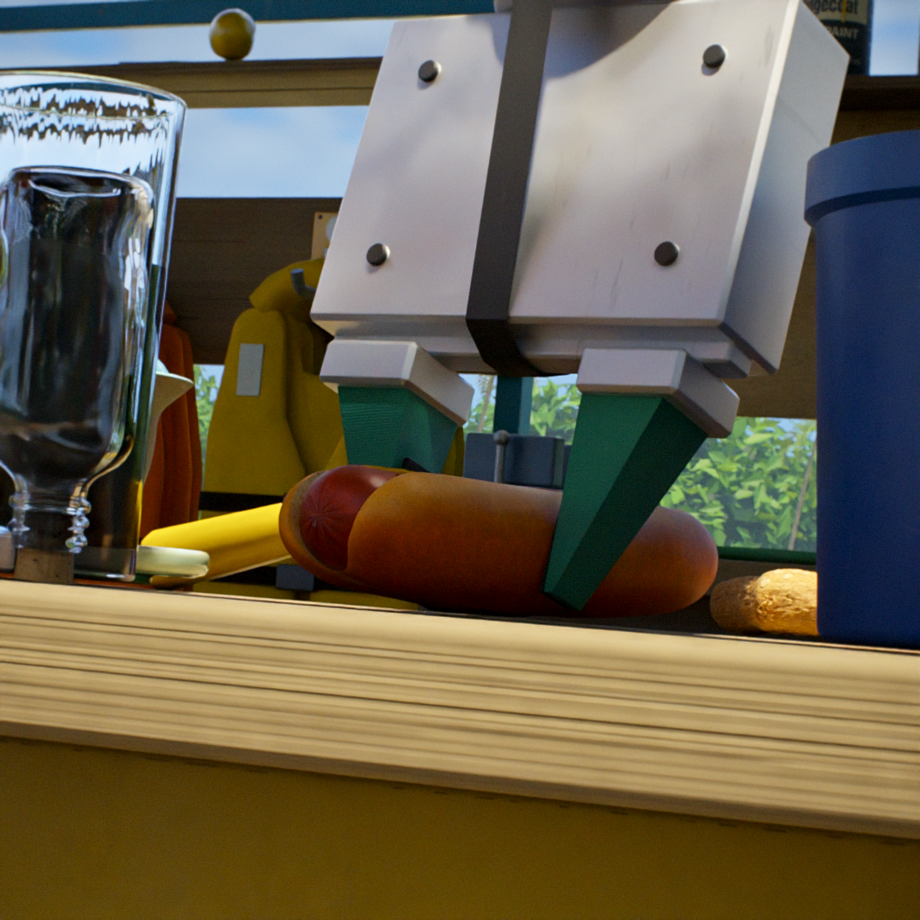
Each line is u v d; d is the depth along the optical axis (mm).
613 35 671
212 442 3595
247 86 3625
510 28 672
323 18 3763
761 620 768
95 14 3940
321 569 616
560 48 679
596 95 667
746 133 636
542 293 653
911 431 566
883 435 572
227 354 3602
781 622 762
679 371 623
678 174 643
